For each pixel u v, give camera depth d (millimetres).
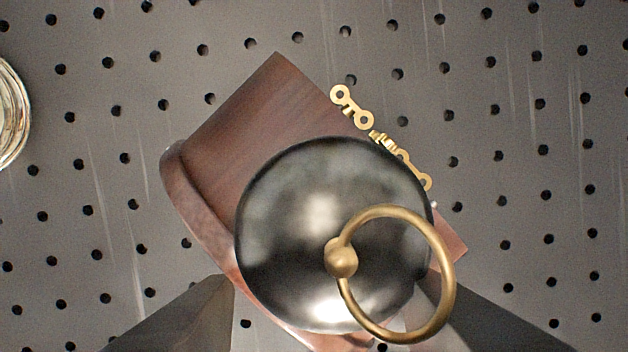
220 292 148
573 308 296
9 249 283
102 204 280
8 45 267
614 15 273
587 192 292
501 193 286
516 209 287
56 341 291
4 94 258
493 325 98
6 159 273
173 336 105
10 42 267
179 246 285
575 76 277
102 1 265
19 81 266
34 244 283
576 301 296
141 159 278
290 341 294
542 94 278
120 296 288
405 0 269
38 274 285
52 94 271
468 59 275
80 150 276
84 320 289
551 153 283
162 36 269
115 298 288
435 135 280
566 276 293
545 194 293
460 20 272
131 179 279
